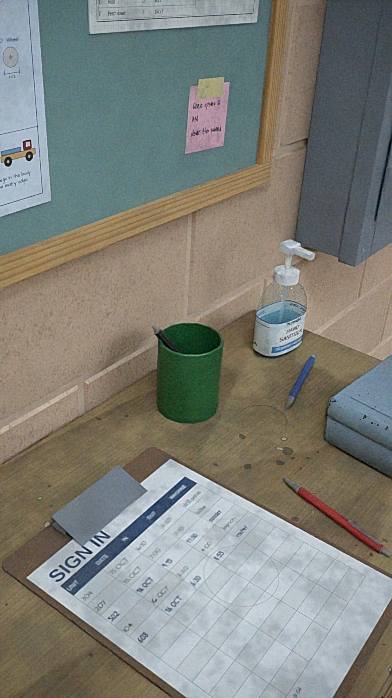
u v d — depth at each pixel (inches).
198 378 31.95
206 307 39.74
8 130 23.66
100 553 26.01
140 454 31.01
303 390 36.22
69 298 30.01
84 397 33.67
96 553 26.00
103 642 22.82
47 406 31.51
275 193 40.93
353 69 38.14
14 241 25.76
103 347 33.19
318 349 39.88
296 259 46.81
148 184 30.68
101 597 24.32
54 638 22.99
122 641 22.87
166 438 32.25
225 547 26.58
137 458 30.77
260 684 21.82
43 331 29.47
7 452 30.47
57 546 26.22
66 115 25.53
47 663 22.21
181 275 36.23
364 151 39.43
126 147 28.70
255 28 32.72
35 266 26.64
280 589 25.01
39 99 24.21
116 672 22.06
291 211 43.37
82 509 27.33
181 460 30.98
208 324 40.31
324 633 23.53
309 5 36.49
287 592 24.92
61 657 22.41
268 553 26.43
